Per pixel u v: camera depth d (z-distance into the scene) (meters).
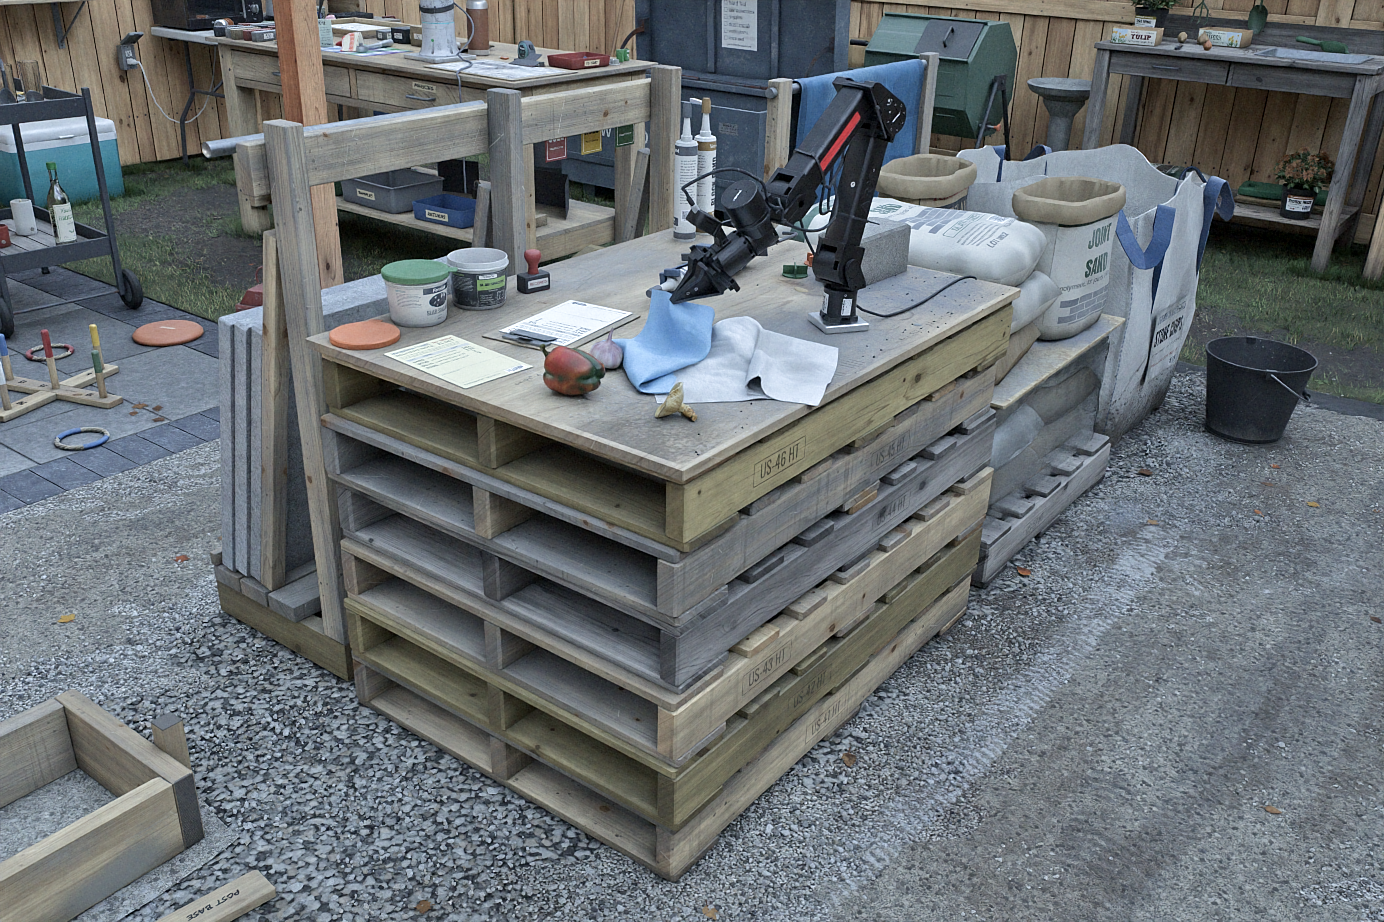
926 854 2.114
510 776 2.238
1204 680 2.605
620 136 2.930
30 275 4.969
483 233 2.597
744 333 2.056
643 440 1.768
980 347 2.431
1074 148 6.512
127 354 4.191
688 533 1.754
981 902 2.018
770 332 2.123
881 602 2.413
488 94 2.455
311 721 2.405
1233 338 3.860
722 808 2.106
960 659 2.645
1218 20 5.818
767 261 2.626
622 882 2.040
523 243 2.572
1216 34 5.627
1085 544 3.142
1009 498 3.083
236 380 2.393
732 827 2.167
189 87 6.812
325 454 2.212
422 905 1.979
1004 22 6.084
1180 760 2.362
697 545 1.782
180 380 3.991
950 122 6.140
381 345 2.084
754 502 1.917
